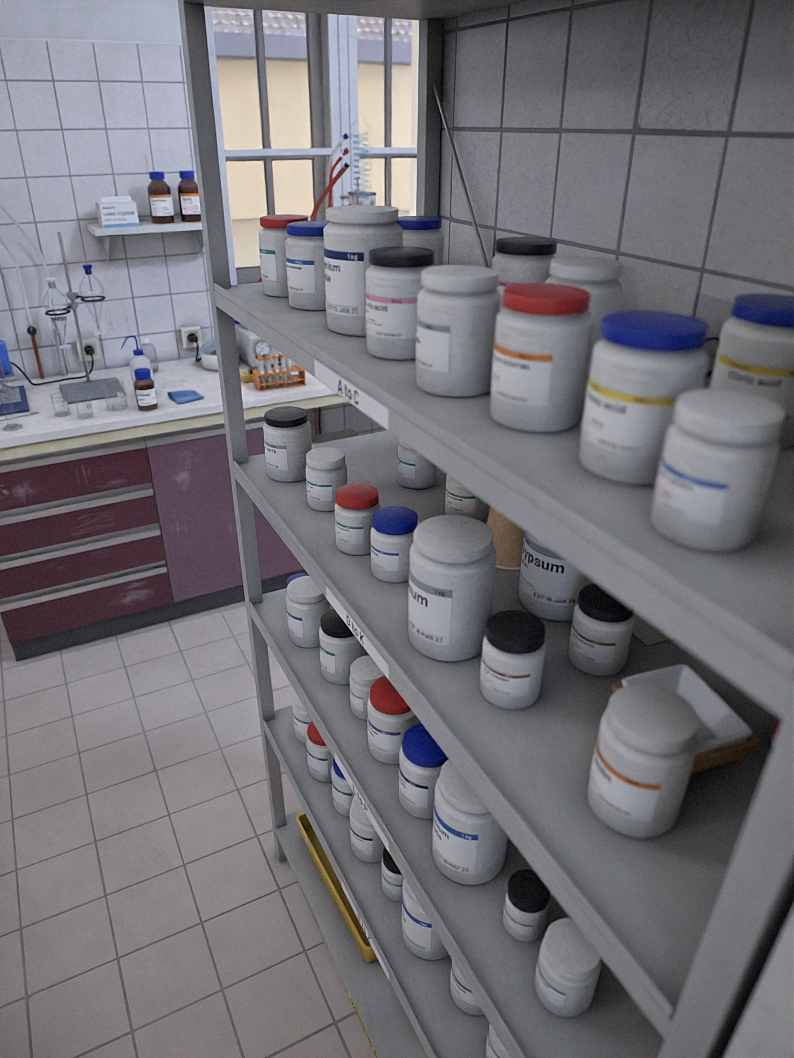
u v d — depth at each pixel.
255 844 2.040
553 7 1.003
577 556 0.513
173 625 2.935
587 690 0.852
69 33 2.435
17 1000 1.663
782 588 0.447
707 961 0.480
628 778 0.644
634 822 0.663
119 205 2.574
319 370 0.881
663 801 0.648
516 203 1.172
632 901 0.618
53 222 2.653
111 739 2.387
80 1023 1.620
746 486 0.460
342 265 0.930
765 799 0.406
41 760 2.305
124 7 2.472
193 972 1.725
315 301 1.098
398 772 1.167
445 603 0.852
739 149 0.806
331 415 3.536
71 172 2.609
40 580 2.584
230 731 2.423
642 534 0.506
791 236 0.776
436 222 1.131
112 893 1.905
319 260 1.070
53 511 2.495
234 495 1.456
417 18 1.213
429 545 0.839
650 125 0.905
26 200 2.584
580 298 0.622
